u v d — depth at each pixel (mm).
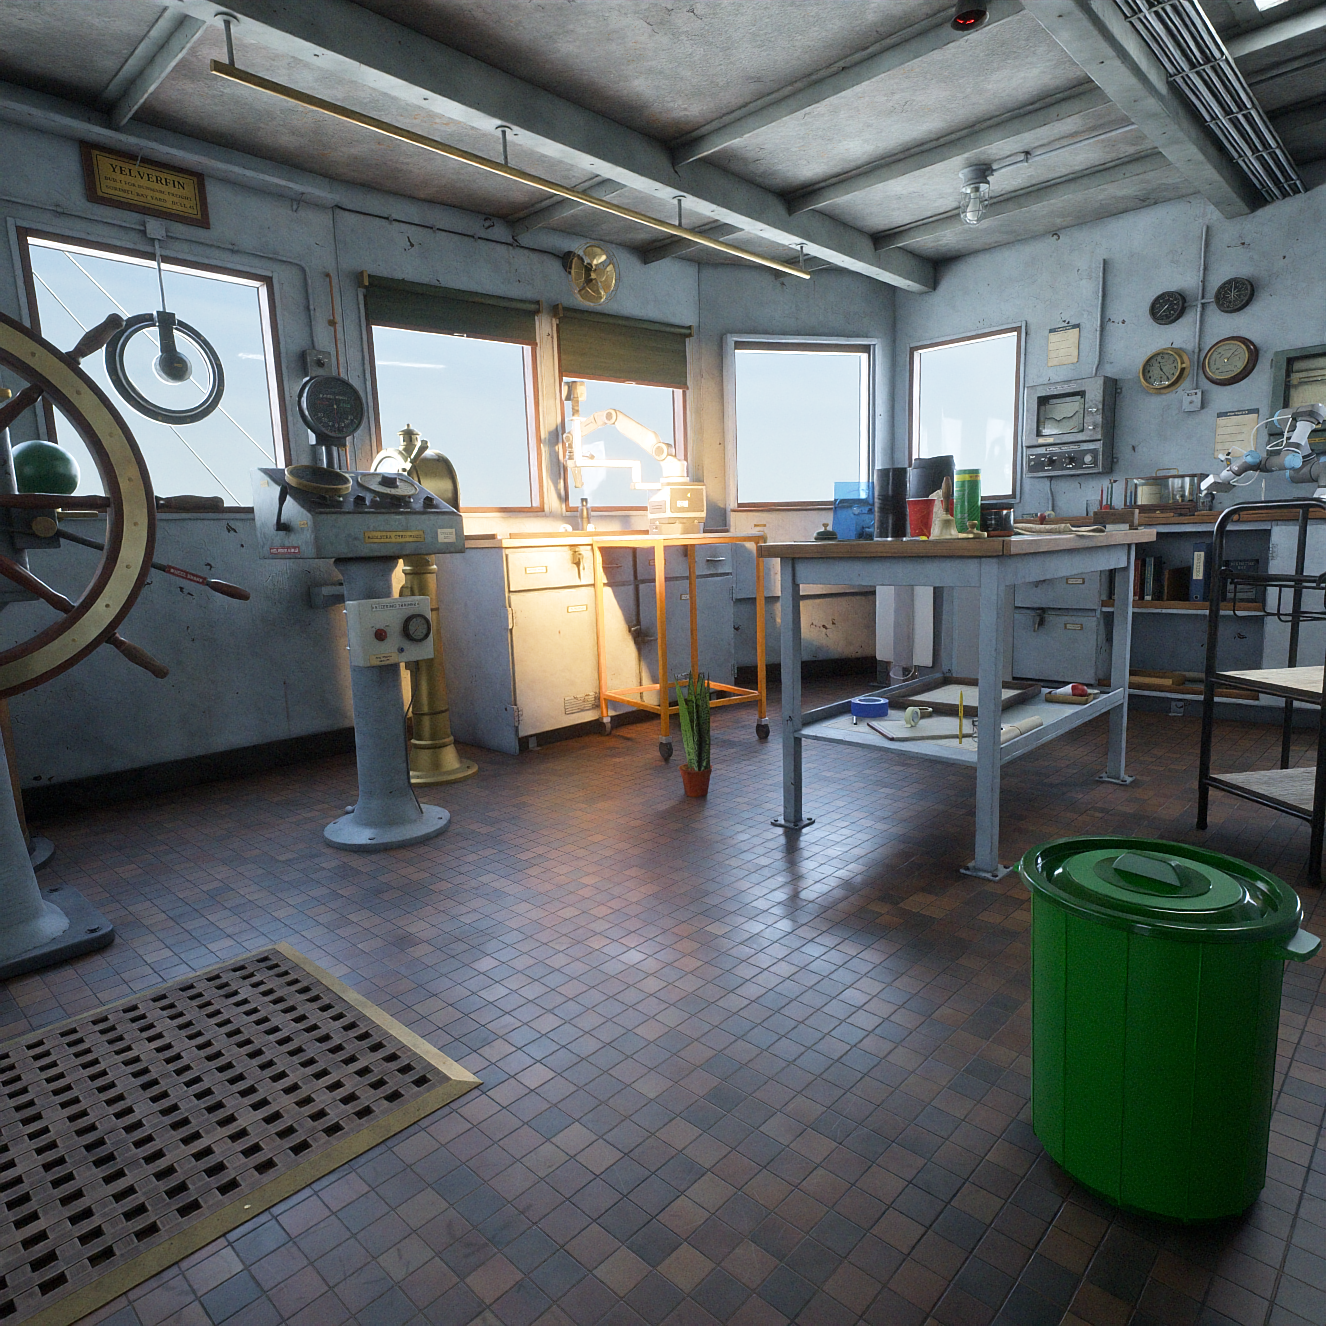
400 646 2526
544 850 2484
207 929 2049
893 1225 1118
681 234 3454
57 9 2416
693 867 2321
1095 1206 1142
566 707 3743
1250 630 4074
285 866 2432
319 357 3490
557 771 3323
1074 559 2496
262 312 3417
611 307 4406
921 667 3998
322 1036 1573
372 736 2598
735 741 3709
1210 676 2388
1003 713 2740
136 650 1894
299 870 2398
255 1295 1050
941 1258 1067
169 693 3232
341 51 2383
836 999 1649
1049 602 4218
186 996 1727
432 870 2362
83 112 2920
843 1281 1039
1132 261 4223
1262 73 2969
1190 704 3920
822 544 2366
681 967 1788
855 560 2368
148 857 2546
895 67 2687
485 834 2637
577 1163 1243
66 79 2764
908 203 3979
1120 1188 1121
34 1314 1029
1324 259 3738
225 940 1988
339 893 2230
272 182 3267
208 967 1864
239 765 3411
